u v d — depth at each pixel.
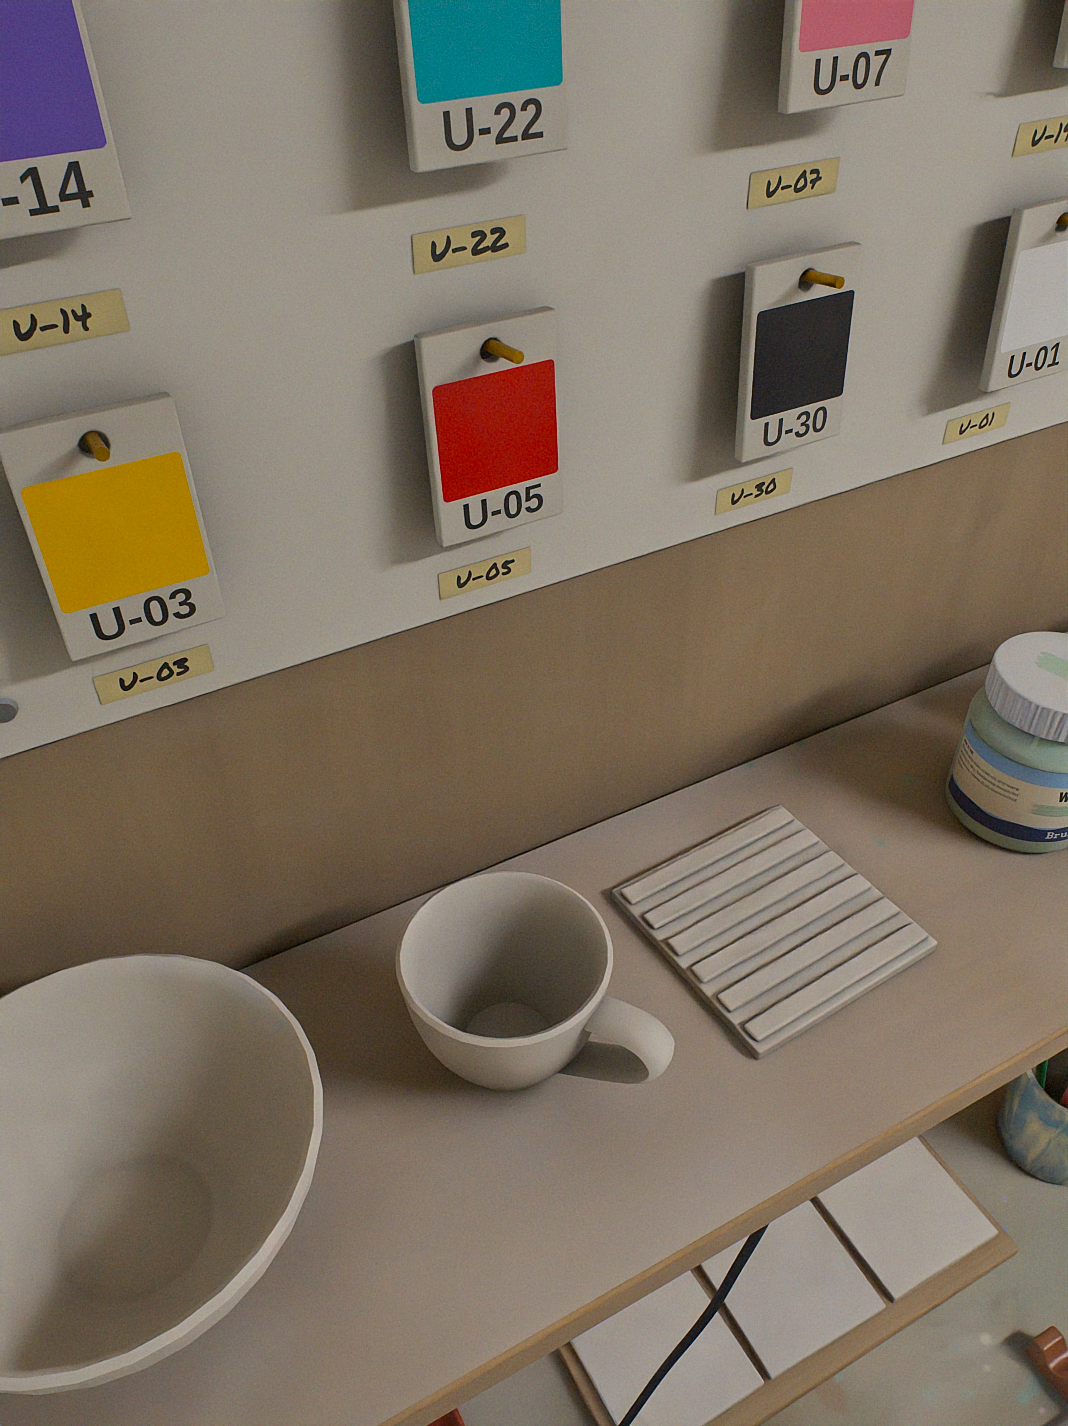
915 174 0.434
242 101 0.308
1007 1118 0.963
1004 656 0.545
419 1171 0.447
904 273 0.460
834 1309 0.863
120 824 0.447
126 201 0.293
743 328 0.421
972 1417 0.824
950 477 0.573
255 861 0.494
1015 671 0.537
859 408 0.493
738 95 0.379
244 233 0.328
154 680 0.400
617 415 0.431
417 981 0.463
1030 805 0.547
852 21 0.360
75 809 0.432
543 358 0.385
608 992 0.511
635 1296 0.423
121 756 0.429
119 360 0.332
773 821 0.578
